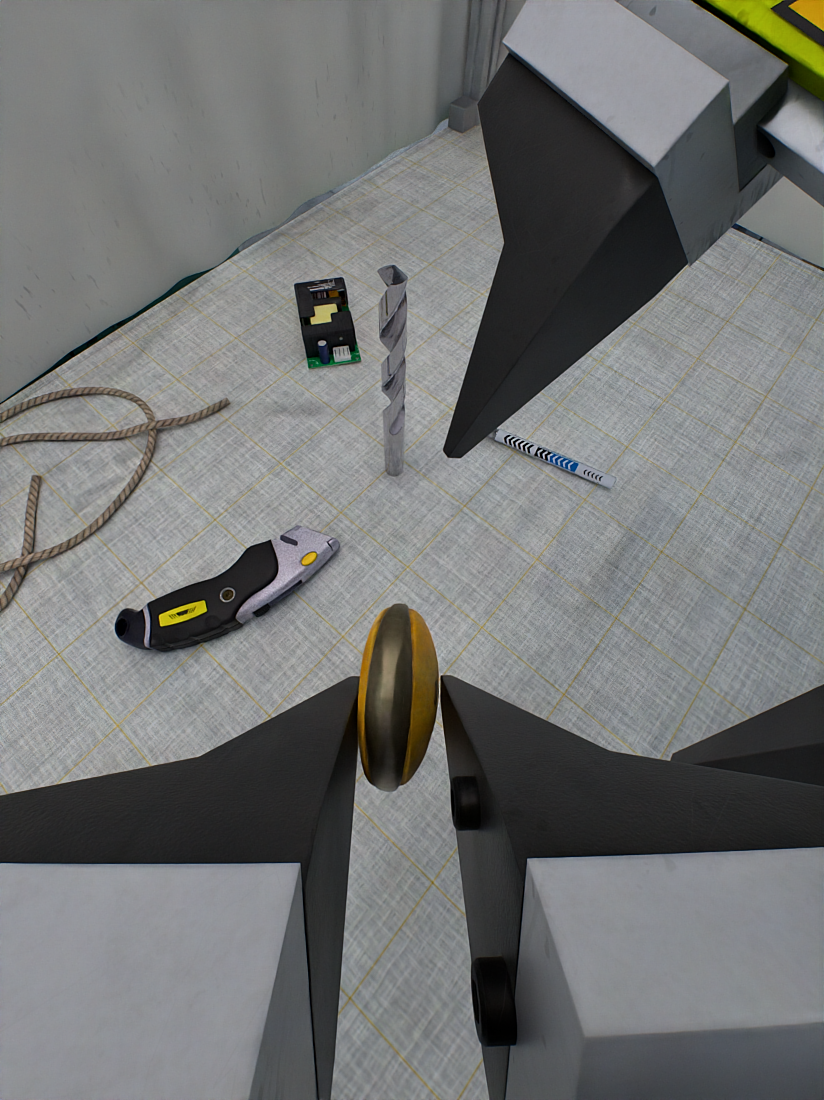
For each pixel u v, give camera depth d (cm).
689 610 33.3
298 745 5.8
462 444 10.7
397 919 25.6
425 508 36.5
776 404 41.5
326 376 42.0
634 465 38.5
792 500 37.3
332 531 35.5
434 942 25.2
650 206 6.8
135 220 40.3
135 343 43.4
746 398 41.8
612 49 6.2
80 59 31.3
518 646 32.1
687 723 30.1
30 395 40.7
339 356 42.2
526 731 6.2
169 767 5.1
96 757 28.8
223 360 42.7
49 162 33.1
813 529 36.3
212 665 31.2
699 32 6.4
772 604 33.6
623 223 6.8
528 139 7.4
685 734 29.8
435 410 40.6
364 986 24.3
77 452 38.2
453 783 5.4
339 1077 22.8
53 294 38.9
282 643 31.9
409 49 50.0
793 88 6.2
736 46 6.1
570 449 39.1
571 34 6.5
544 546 35.3
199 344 43.5
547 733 6.1
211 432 39.2
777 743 7.3
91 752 28.9
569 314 8.3
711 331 45.3
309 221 51.6
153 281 44.7
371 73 48.5
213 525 35.6
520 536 35.6
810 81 6.0
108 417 39.8
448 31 53.0
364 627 32.5
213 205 44.2
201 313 45.2
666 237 7.8
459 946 25.1
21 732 29.3
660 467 38.5
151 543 34.9
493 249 49.9
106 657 31.3
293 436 39.2
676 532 35.9
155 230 42.3
